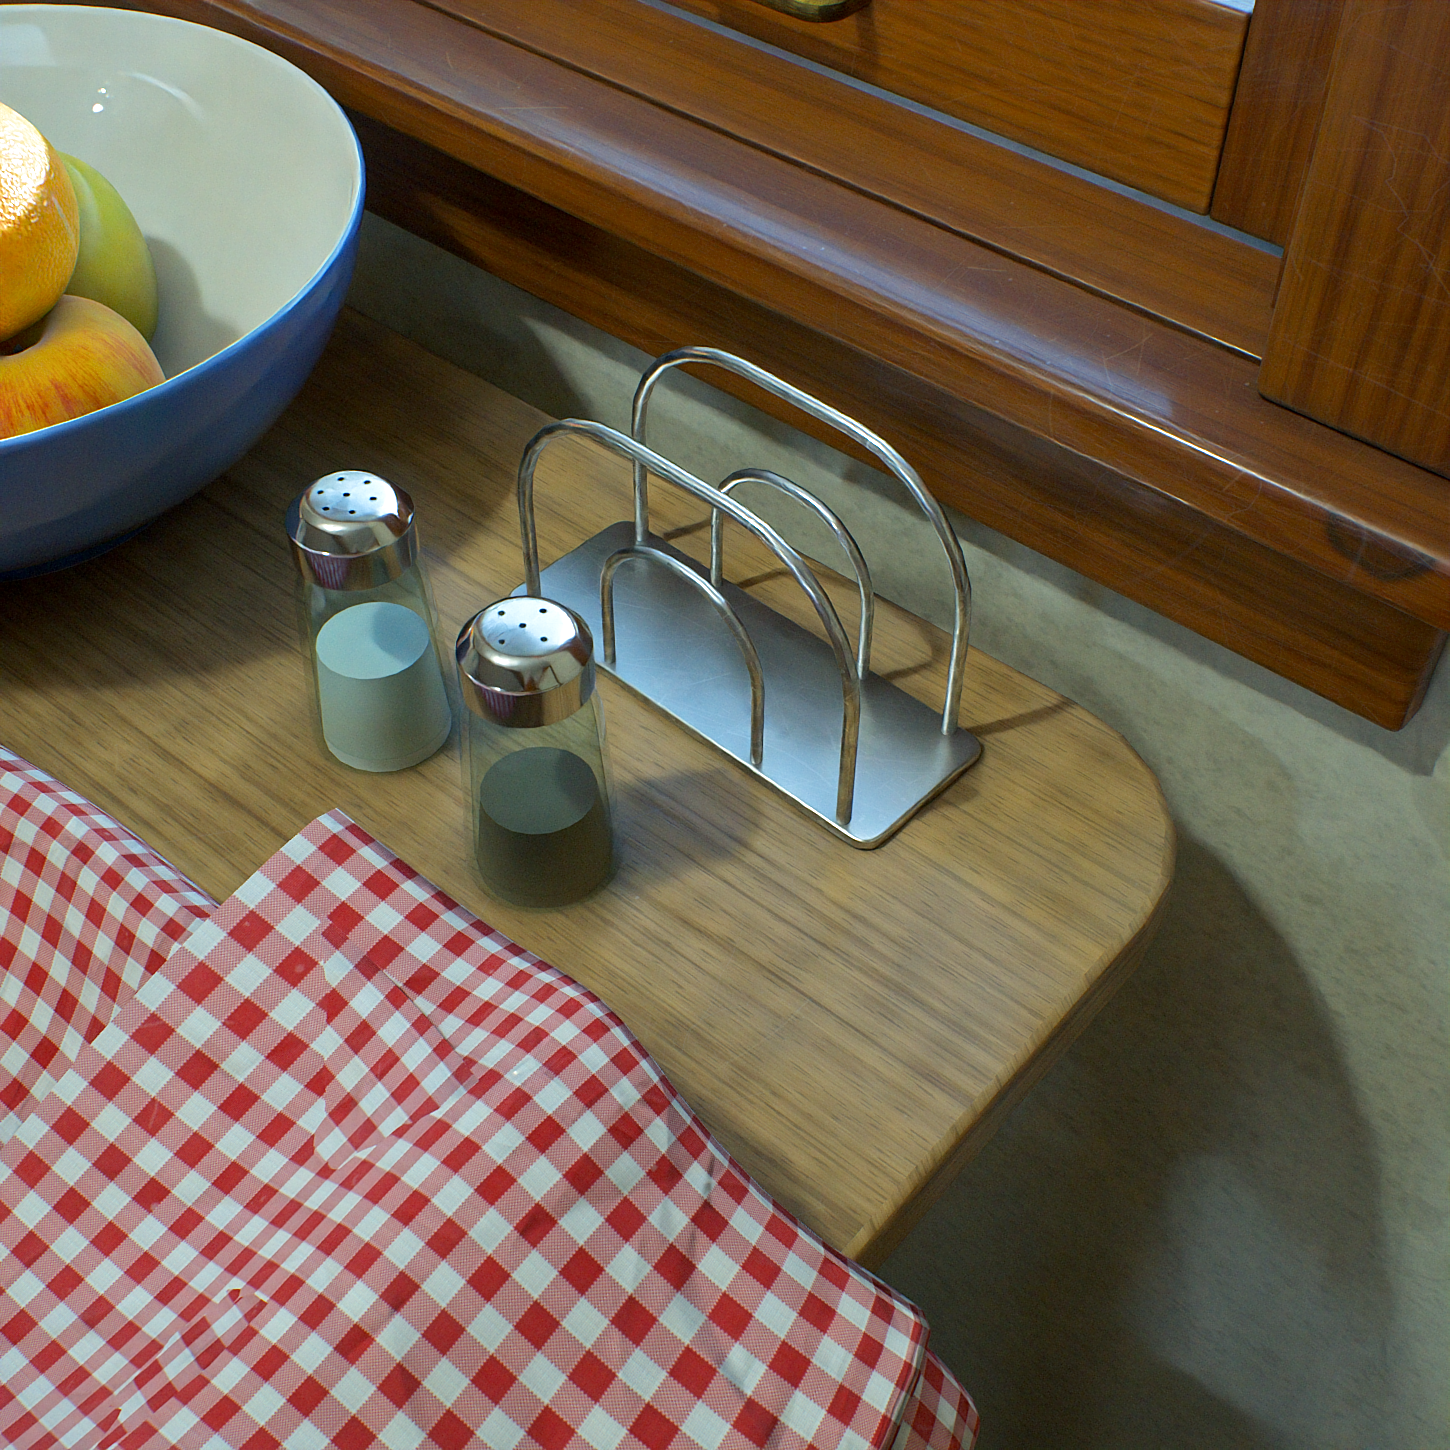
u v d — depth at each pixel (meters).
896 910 0.511
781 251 0.541
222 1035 0.427
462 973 0.434
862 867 0.522
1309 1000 0.638
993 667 0.576
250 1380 0.353
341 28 0.633
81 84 0.668
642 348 0.651
